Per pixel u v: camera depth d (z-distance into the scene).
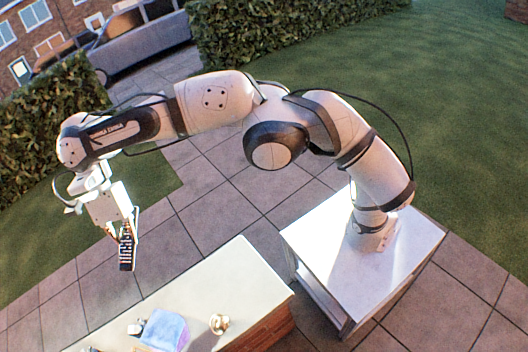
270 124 0.414
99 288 1.369
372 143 0.497
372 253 0.783
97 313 1.237
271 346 1.009
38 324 1.182
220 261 0.781
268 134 0.407
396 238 0.798
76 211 0.452
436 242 0.743
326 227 0.898
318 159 1.847
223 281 0.727
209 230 1.575
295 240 0.887
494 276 0.929
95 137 0.400
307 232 0.900
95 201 0.562
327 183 1.664
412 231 0.800
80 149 0.405
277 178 1.791
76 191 0.487
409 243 0.771
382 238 0.770
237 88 0.409
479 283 0.939
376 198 0.541
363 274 0.739
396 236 0.804
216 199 1.759
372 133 0.484
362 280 0.725
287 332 1.039
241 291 0.694
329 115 0.436
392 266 0.731
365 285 0.711
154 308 0.677
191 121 0.431
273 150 0.415
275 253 1.372
